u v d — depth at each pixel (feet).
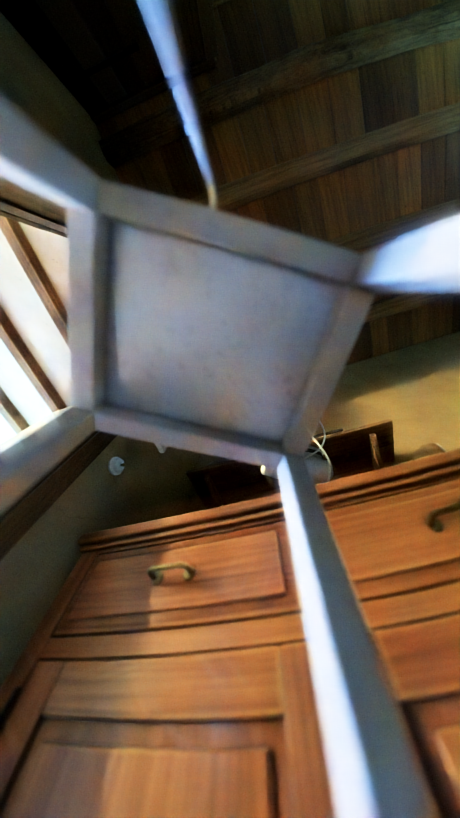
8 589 1.368
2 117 0.427
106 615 1.212
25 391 7.166
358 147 4.770
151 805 0.607
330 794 0.549
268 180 5.032
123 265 0.953
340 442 3.250
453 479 1.334
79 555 1.907
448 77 4.407
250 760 0.655
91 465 2.330
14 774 0.722
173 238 0.913
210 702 0.808
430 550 1.032
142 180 5.255
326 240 5.941
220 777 0.636
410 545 1.081
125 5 2.983
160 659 0.978
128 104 4.544
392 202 5.536
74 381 1.041
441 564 0.980
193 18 3.436
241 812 0.561
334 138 4.950
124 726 0.815
